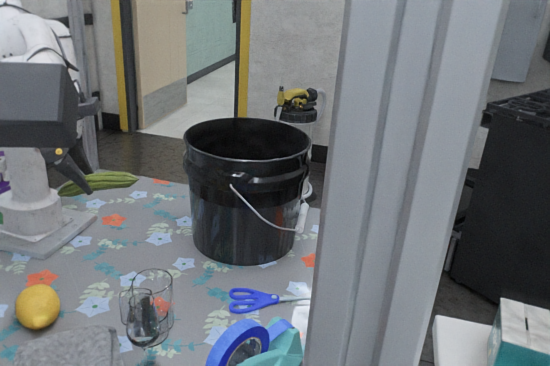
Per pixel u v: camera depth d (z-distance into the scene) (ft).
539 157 6.740
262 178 3.373
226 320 3.154
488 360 2.451
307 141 3.807
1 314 3.045
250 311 3.235
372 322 0.423
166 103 15.178
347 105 0.329
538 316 2.389
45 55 2.756
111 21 12.563
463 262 8.087
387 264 0.396
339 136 0.339
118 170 11.419
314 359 0.427
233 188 3.313
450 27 0.294
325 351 0.421
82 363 2.598
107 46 12.873
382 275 0.402
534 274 7.178
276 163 3.365
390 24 0.302
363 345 0.436
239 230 3.558
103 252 3.741
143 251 3.795
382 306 0.414
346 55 0.316
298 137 3.981
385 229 0.384
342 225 0.367
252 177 3.353
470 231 7.851
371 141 0.335
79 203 4.410
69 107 0.667
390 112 0.346
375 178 0.352
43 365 2.577
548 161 6.658
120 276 3.487
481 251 7.778
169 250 3.835
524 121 6.830
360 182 0.349
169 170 11.642
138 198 4.585
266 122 4.147
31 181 3.636
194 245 3.928
